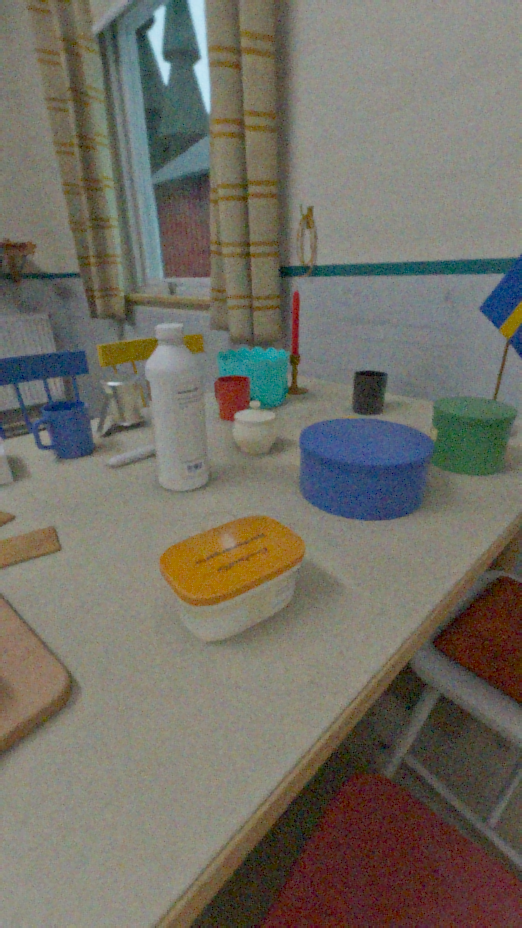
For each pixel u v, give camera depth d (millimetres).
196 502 620
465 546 512
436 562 484
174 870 238
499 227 958
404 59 997
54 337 2933
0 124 2416
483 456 673
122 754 295
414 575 464
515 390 1032
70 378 3090
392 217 1122
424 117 1002
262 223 1296
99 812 264
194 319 1886
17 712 308
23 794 274
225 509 600
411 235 1101
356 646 377
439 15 926
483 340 1050
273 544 414
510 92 878
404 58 997
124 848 248
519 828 873
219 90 1205
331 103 1151
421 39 962
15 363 1146
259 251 1325
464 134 955
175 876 236
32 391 2846
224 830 255
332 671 354
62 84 1912
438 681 684
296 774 284
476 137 940
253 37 1110
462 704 660
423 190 1049
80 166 1938
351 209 1198
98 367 2813
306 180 1274
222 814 262
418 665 711
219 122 1232
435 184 1026
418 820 509
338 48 1097
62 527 563
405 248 1122
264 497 631
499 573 918
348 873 466
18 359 1148
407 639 387
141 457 765
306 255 1354
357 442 599
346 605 423
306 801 918
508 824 879
